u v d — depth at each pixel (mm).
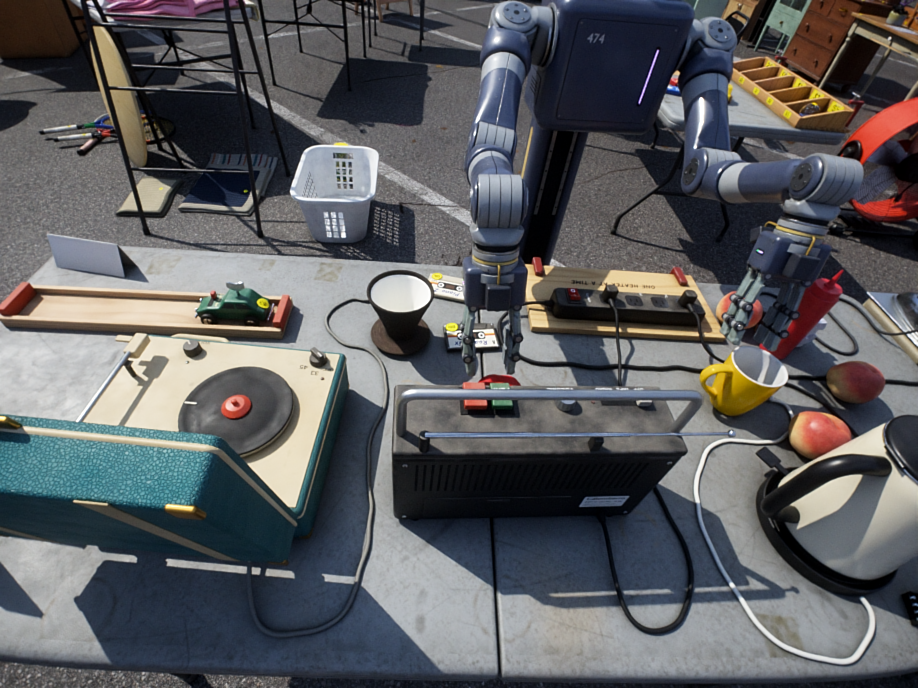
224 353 689
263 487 401
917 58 3647
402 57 4537
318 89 3756
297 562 579
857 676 539
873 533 534
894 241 2738
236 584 556
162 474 294
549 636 542
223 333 829
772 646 550
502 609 559
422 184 2769
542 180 1361
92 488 286
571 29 908
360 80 3979
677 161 2231
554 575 591
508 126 855
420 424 516
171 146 2498
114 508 287
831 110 1887
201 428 584
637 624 552
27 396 715
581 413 543
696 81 965
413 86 3968
